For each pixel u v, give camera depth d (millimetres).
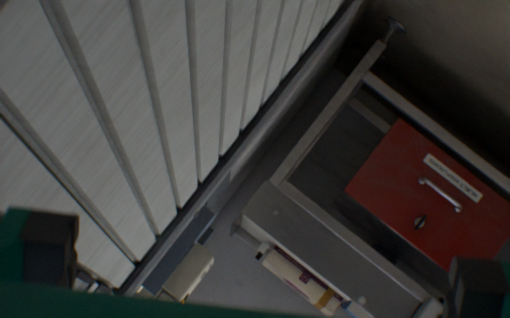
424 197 4157
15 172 1091
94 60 1069
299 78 2739
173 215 2617
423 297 4114
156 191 2078
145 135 1583
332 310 4236
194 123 1984
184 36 1361
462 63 4152
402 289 4139
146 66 1328
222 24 1529
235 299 4687
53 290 199
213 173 2753
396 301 4132
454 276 245
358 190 4153
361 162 4791
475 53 3985
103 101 1219
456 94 4481
